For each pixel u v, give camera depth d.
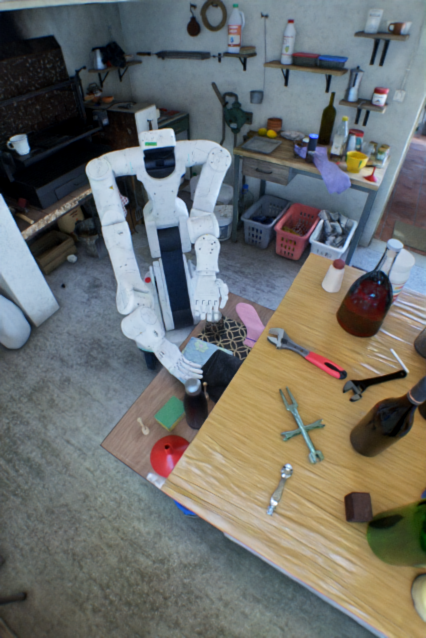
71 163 2.205
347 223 2.564
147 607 1.154
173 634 1.095
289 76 2.110
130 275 0.998
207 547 1.303
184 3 2.103
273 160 2.037
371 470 0.645
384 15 1.605
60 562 1.258
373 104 1.841
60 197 2.043
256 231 2.677
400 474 0.635
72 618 1.127
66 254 2.658
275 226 2.474
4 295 2.126
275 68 2.120
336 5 1.687
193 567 1.250
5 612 1.135
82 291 2.420
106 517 1.389
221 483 0.644
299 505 0.608
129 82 2.813
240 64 2.223
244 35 2.064
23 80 1.966
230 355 1.087
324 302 0.985
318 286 1.033
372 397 0.763
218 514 0.603
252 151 2.104
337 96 2.035
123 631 1.101
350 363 0.833
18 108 2.023
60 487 1.478
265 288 2.391
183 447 0.917
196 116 2.736
